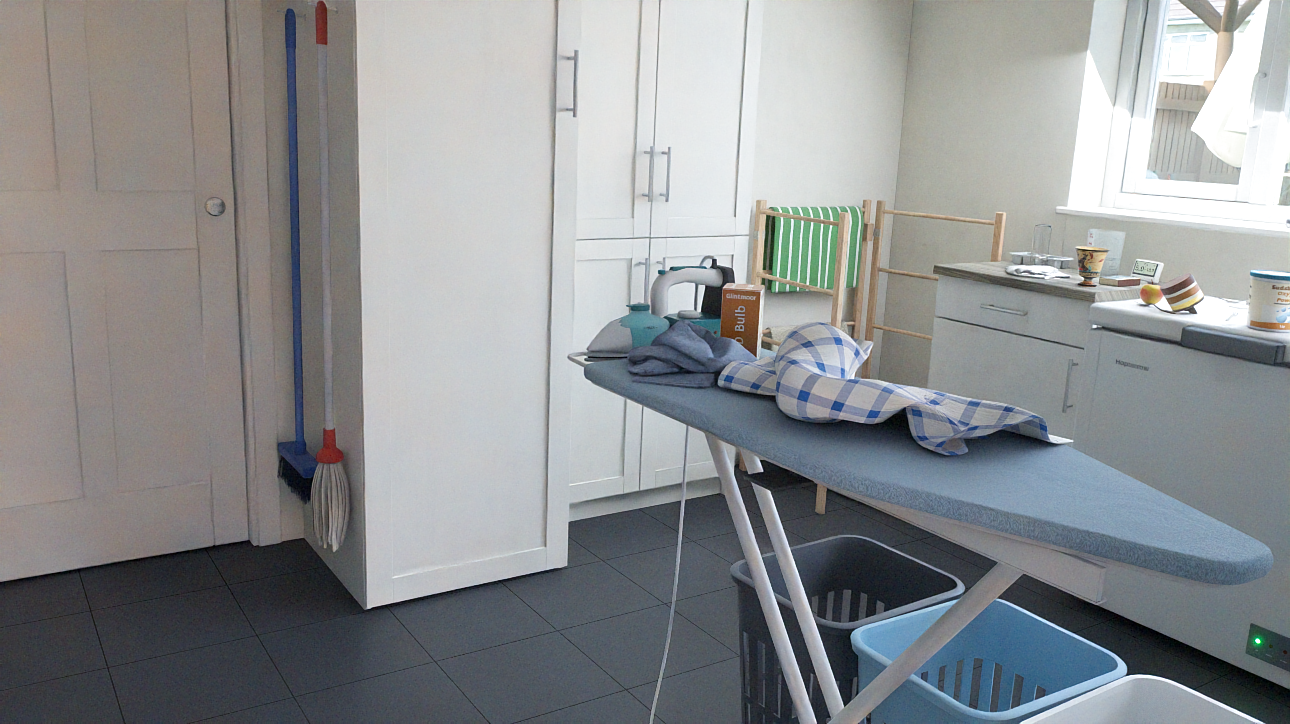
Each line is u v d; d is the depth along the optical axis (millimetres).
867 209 4322
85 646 2632
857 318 4421
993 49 4004
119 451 3050
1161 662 2789
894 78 4338
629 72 3310
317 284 2991
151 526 3130
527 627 2830
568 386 3074
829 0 4069
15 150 2757
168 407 3098
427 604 2939
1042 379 3406
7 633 2679
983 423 1350
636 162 3383
